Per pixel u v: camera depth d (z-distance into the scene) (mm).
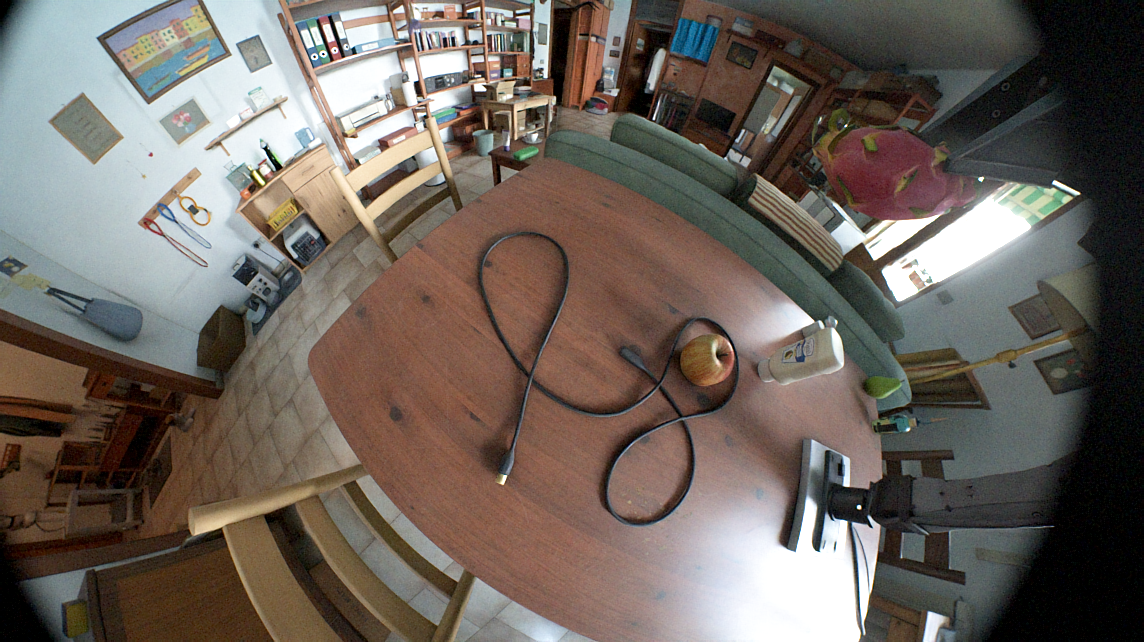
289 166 833
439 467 199
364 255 1378
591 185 491
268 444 616
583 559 133
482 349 282
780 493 118
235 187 700
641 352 274
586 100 3404
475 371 266
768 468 147
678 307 310
